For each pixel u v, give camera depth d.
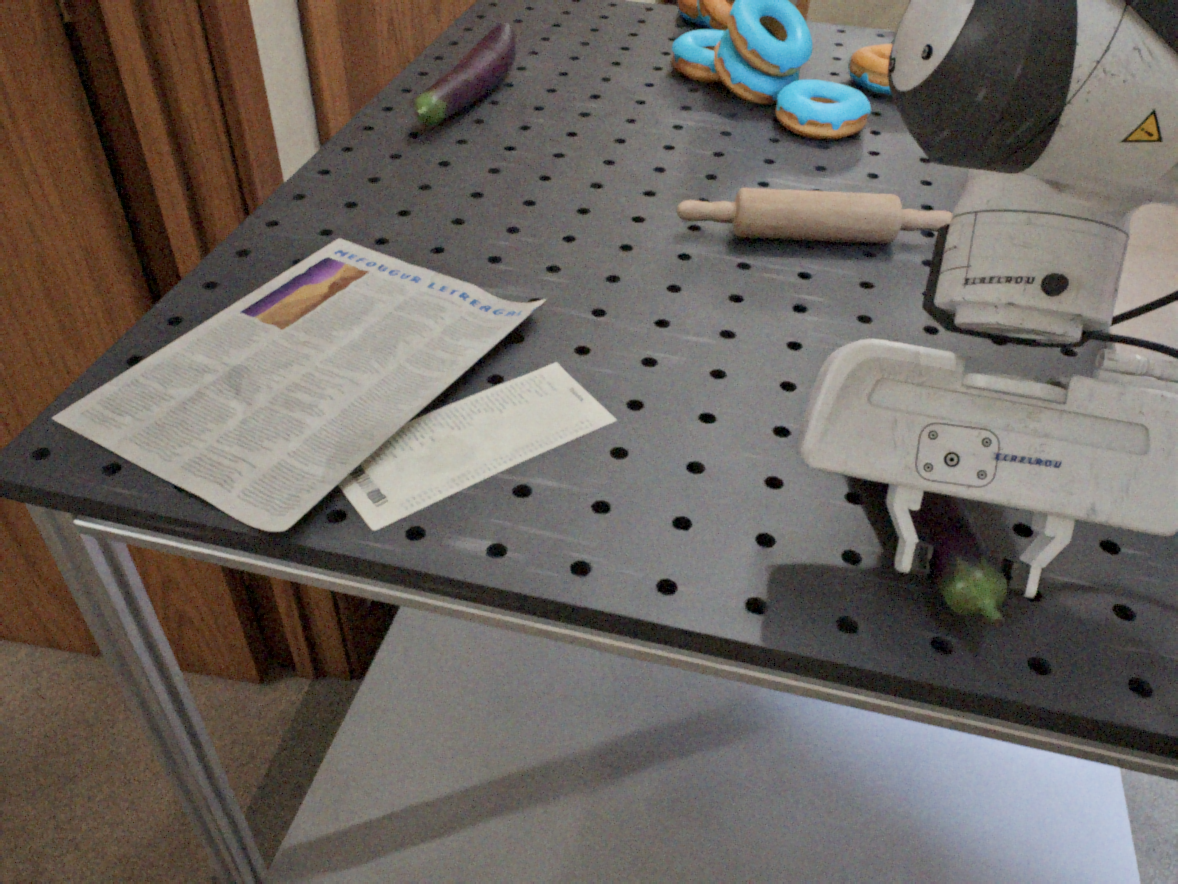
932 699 0.510
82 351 1.049
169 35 0.833
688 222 0.854
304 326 0.717
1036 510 0.503
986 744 1.173
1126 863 1.068
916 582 0.551
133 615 0.720
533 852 1.056
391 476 0.602
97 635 0.714
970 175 0.513
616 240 0.827
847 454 0.511
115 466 0.606
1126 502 0.495
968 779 1.138
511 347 0.707
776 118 1.029
